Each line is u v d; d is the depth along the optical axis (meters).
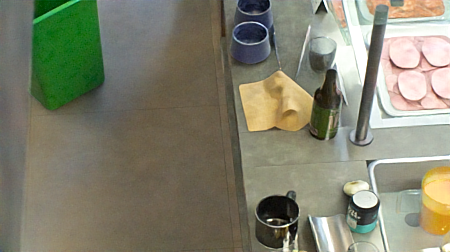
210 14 3.766
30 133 3.423
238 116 2.299
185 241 3.147
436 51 2.428
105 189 3.274
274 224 2.108
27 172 3.321
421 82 2.369
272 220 2.114
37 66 3.265
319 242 2.074
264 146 2.244
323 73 2.377
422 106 2.345
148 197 3.253
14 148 0.140
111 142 3.394
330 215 2.128
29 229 3.182
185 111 3.475
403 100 2.355
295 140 2.254
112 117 3.462
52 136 3.414
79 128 3.434
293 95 2.256
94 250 3.131
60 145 3.389
